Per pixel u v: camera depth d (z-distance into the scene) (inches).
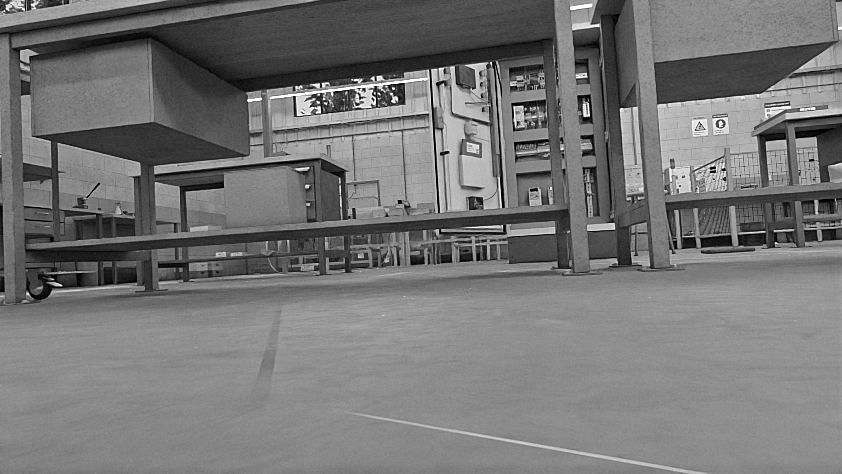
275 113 453.63
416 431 7.50
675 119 395.50
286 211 68.82
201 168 165.12
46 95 70.23
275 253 168.17
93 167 296.99
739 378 9.35
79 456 7.30
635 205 61.21
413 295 37.81
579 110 170.80
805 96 380.24
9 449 7.80
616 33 72.20
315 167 160.03
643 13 54.32
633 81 64.07
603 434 6.92
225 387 11.14
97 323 29.85
